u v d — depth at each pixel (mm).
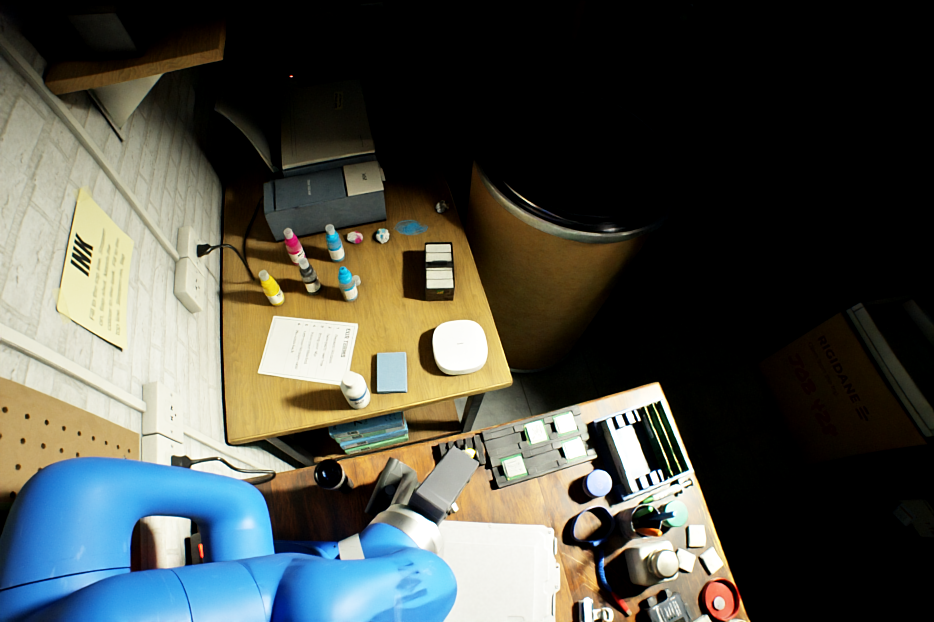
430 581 334
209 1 574
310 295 1082
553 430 770
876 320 1307
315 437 1480
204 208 1066
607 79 2771
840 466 1658
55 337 456
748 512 1574
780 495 1603
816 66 1796
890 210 2376
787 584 1452
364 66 1506
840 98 2901
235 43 1621
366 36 1612
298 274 1108
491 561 640
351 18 1406
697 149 2274
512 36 2960
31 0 503
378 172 1097
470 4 3169
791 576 1464
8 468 342
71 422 431
